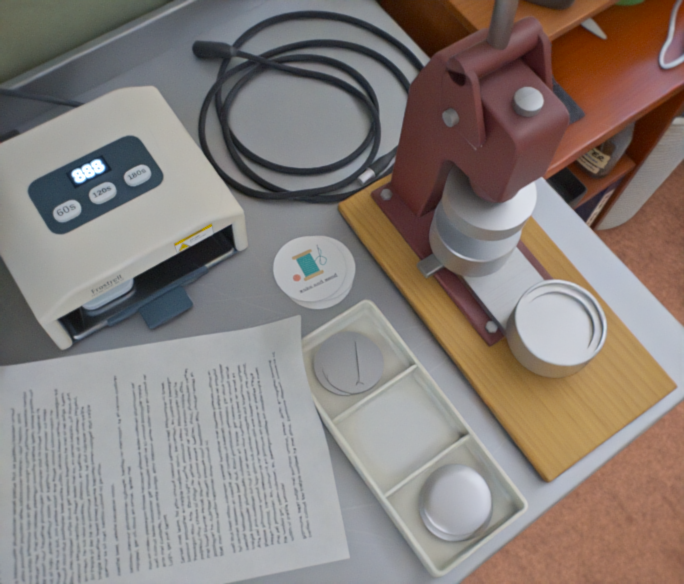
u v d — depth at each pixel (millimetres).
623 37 1041
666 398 701
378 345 703
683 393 704
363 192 753
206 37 839
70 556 620
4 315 700
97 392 675
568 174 1294
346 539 637
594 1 900
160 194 657
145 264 647
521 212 631
